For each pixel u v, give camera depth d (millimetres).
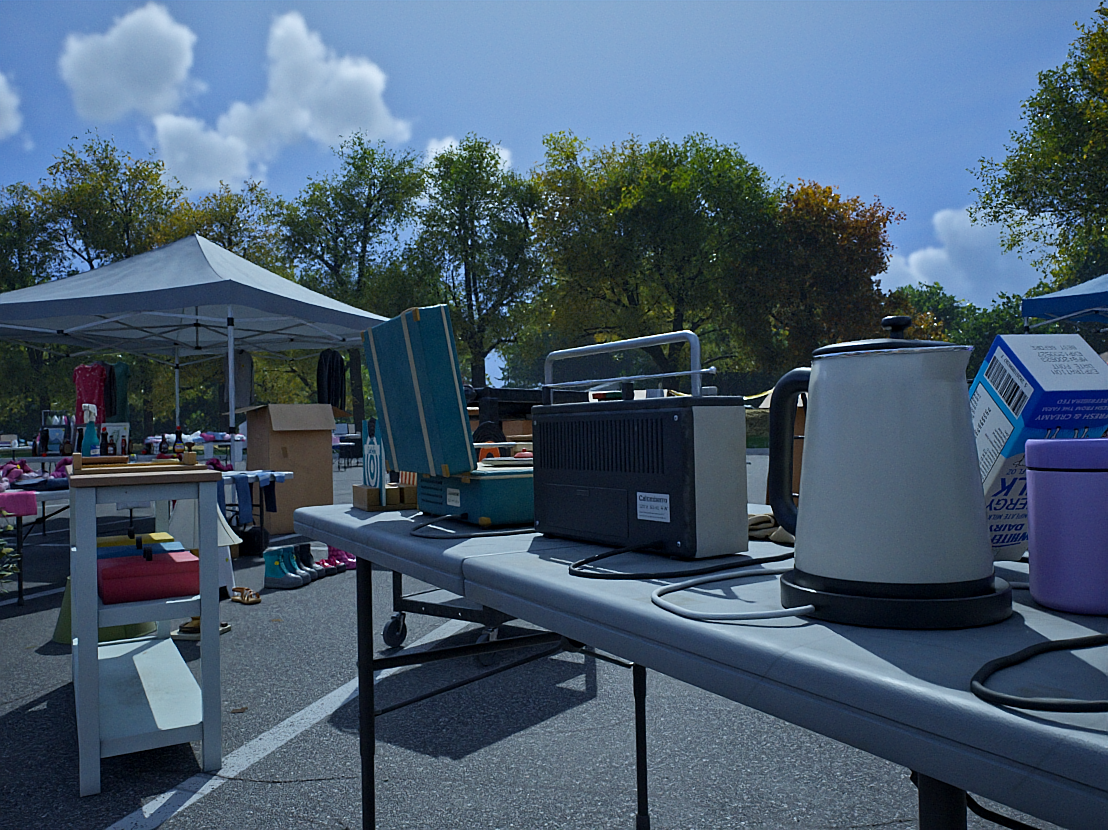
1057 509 694
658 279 40066
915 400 674
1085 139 31887
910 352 678
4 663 3521
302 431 8018
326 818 2035
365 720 1620
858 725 540
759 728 2571
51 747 2546
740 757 2350
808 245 37178
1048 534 702
